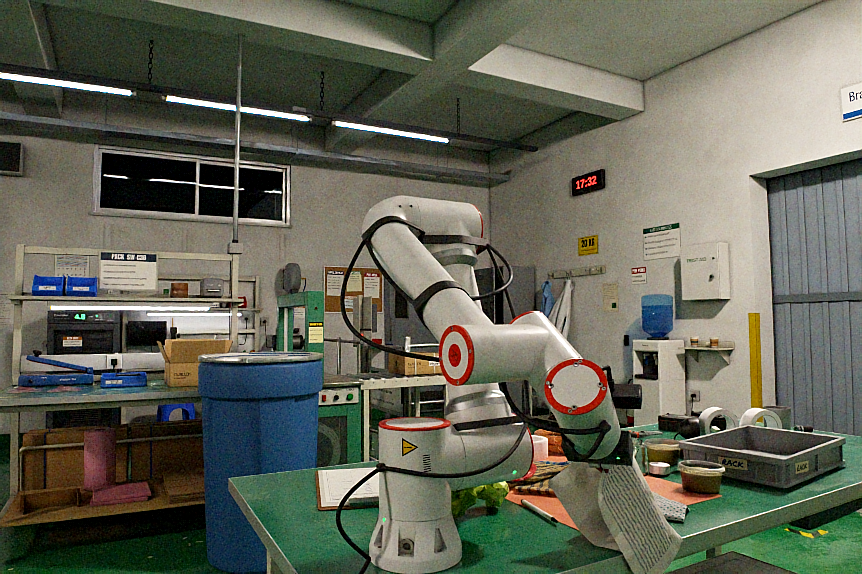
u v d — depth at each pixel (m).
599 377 0.730
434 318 0.824
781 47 4.337
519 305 6.829
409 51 4.367
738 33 4.574
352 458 3.471
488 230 7.831
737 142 4.668
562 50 4.915
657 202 5.385
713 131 4.867
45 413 5.350
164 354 3.264
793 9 4.185
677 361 4.989
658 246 5.360
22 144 5.281
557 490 0.970
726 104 4.759
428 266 0.894
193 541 3.026
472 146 7.658
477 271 7.237
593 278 6.107
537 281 6.930
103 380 3.163
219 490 2.648
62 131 5.308
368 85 5.640
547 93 5.109
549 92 5.086
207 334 6.086
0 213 5.270
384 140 7.185
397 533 0.874
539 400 6.843
